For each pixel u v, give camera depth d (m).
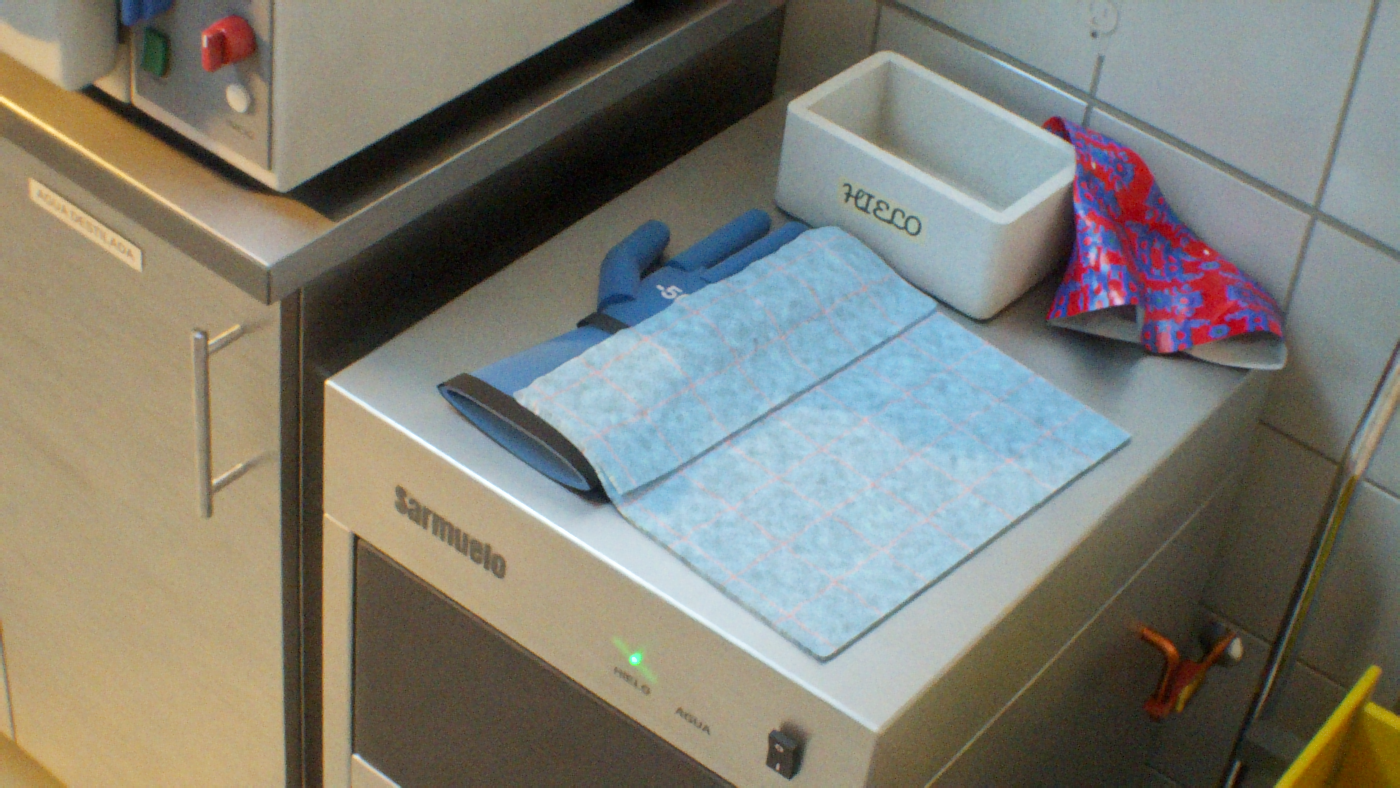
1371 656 1.925
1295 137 1.749
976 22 1.888
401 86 1.657
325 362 1.714
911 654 1.489
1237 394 1.742
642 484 1.568
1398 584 1.875
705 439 1.610
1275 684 1.831
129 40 1.645
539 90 1.784
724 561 1.530
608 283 1.701
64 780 2.231
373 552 1.688
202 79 1.599
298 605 1.843
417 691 1.735
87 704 2.119
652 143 1.941
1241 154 1.787
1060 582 1.593
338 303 1.692
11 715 2.245
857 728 1.447
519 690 1.652
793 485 1.592
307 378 1.705
